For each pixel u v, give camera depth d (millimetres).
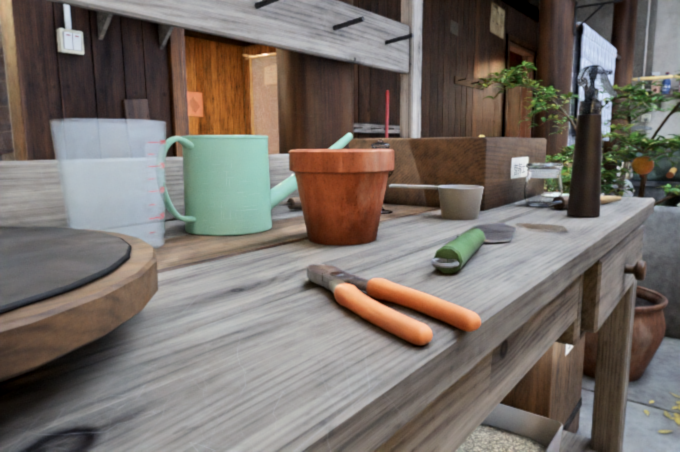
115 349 301
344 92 1182
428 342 300
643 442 1583
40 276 254
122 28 2170
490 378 441
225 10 847
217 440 206
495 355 446
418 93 1358
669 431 1633
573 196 825
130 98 2226
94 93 2100
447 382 314
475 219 805
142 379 261
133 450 200
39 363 206
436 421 361
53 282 242
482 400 430
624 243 837
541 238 641
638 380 1997
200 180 663
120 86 2186
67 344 218
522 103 6576
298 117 1166
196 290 420
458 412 391
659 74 5621
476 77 5094
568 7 2644
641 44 5782
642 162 1628
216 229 668
